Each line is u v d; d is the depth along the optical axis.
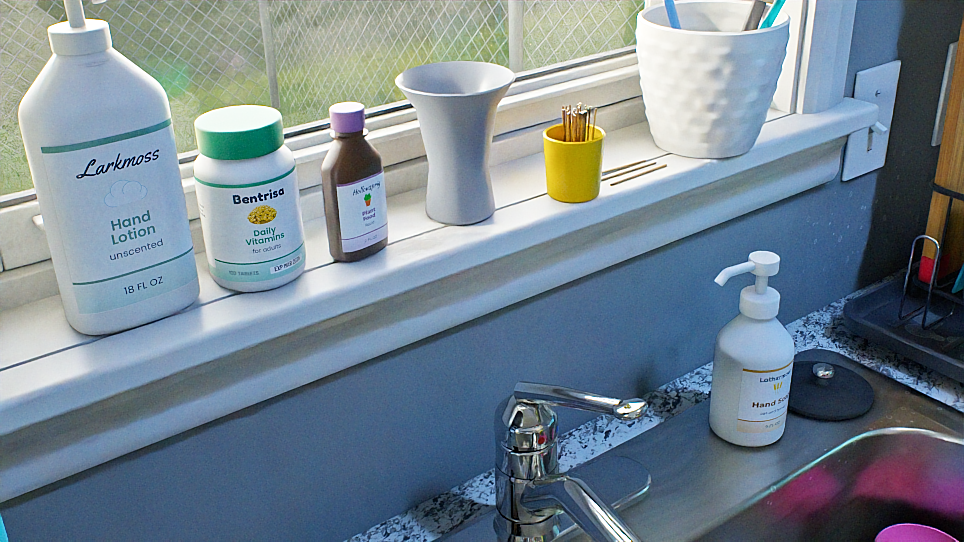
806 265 1.083
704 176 0.865
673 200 0.888
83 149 0.578
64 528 0.664
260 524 0.760
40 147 0.572
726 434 0.906
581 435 0.932
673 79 0.836
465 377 0.836
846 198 1.084
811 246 1.076
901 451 0.932
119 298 0.622
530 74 0.881
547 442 0.749
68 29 0.569
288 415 0.740
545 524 0.783
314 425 0.758
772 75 0.840
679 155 0.880
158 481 0.694
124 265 0.616
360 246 0.707
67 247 0.599
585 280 0.882
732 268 0.840
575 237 0.831
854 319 1.041
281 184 0.652
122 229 0.608
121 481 0.677
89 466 0.649
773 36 0.817
